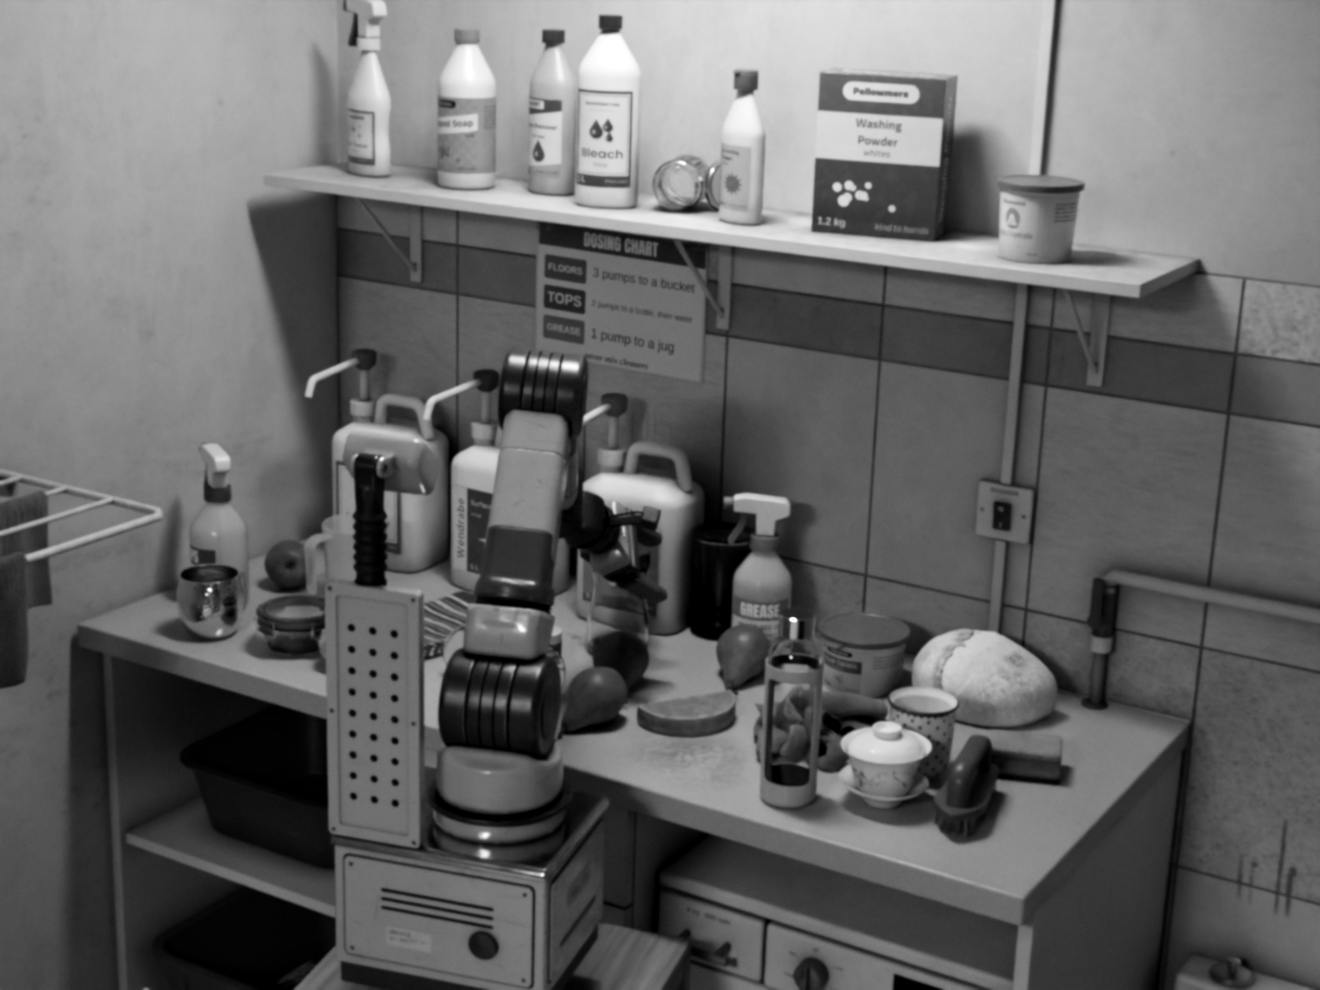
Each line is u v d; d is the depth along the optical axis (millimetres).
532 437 2274
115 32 2852
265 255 3197
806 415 2942
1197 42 2533
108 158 2881
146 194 2956
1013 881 2269
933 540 2879
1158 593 2717
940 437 2836
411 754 2163
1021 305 2714
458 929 2206
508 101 3103
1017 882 2267
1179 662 2724
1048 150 2666
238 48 3066
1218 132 2544
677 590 2975
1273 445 2589
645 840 2584
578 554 3025
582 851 2264
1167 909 2818
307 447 3367
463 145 2960
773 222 2777
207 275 3093
